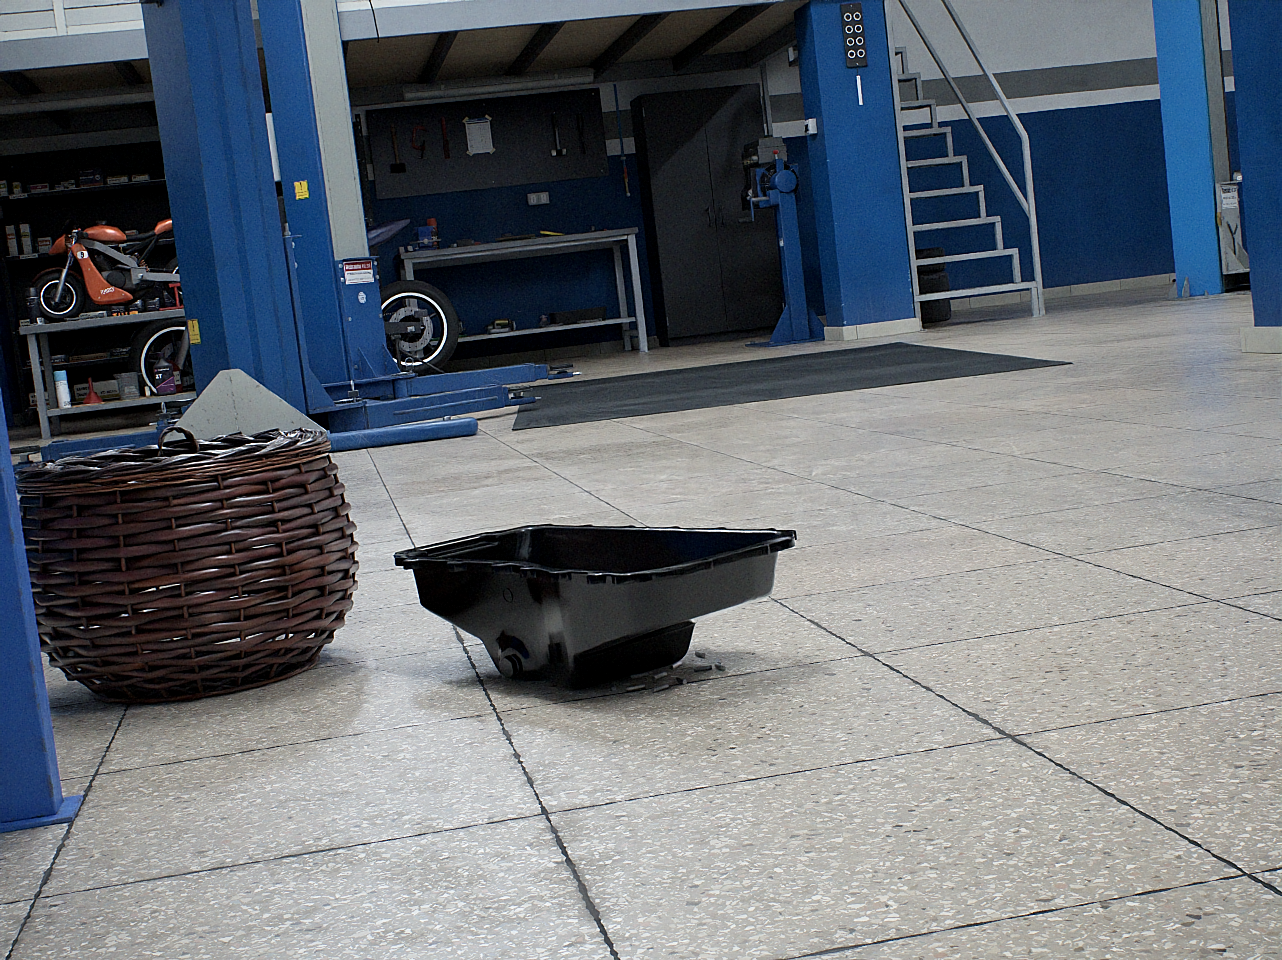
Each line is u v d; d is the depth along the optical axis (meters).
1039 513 2.819
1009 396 5.110
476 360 12.918
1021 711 1.630
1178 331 7.354
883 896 1.196
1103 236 13.729
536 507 3.714
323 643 2.223
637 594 1.810
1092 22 13.580
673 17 11.014
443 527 3.555
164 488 2.054
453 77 12.617
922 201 13.446
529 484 4.205
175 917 1.325
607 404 6.856
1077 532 2.593
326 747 1.806
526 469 4.596
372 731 1.853
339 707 1.989
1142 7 13.643
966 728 1.594
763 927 1.165
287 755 1.791
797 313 10.787
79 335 12.403
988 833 1.300
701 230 12.702
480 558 2.206
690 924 1.186
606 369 10.214
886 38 10.324
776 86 13.177
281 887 1.367
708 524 3.142
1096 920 1.110
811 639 2.058
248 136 6.119
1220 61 10.459
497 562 1.979
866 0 10.183
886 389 5.970
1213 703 1.581
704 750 1.624
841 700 1.751
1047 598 2.136
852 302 10.306
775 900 1.212
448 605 2.085
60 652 2.119
